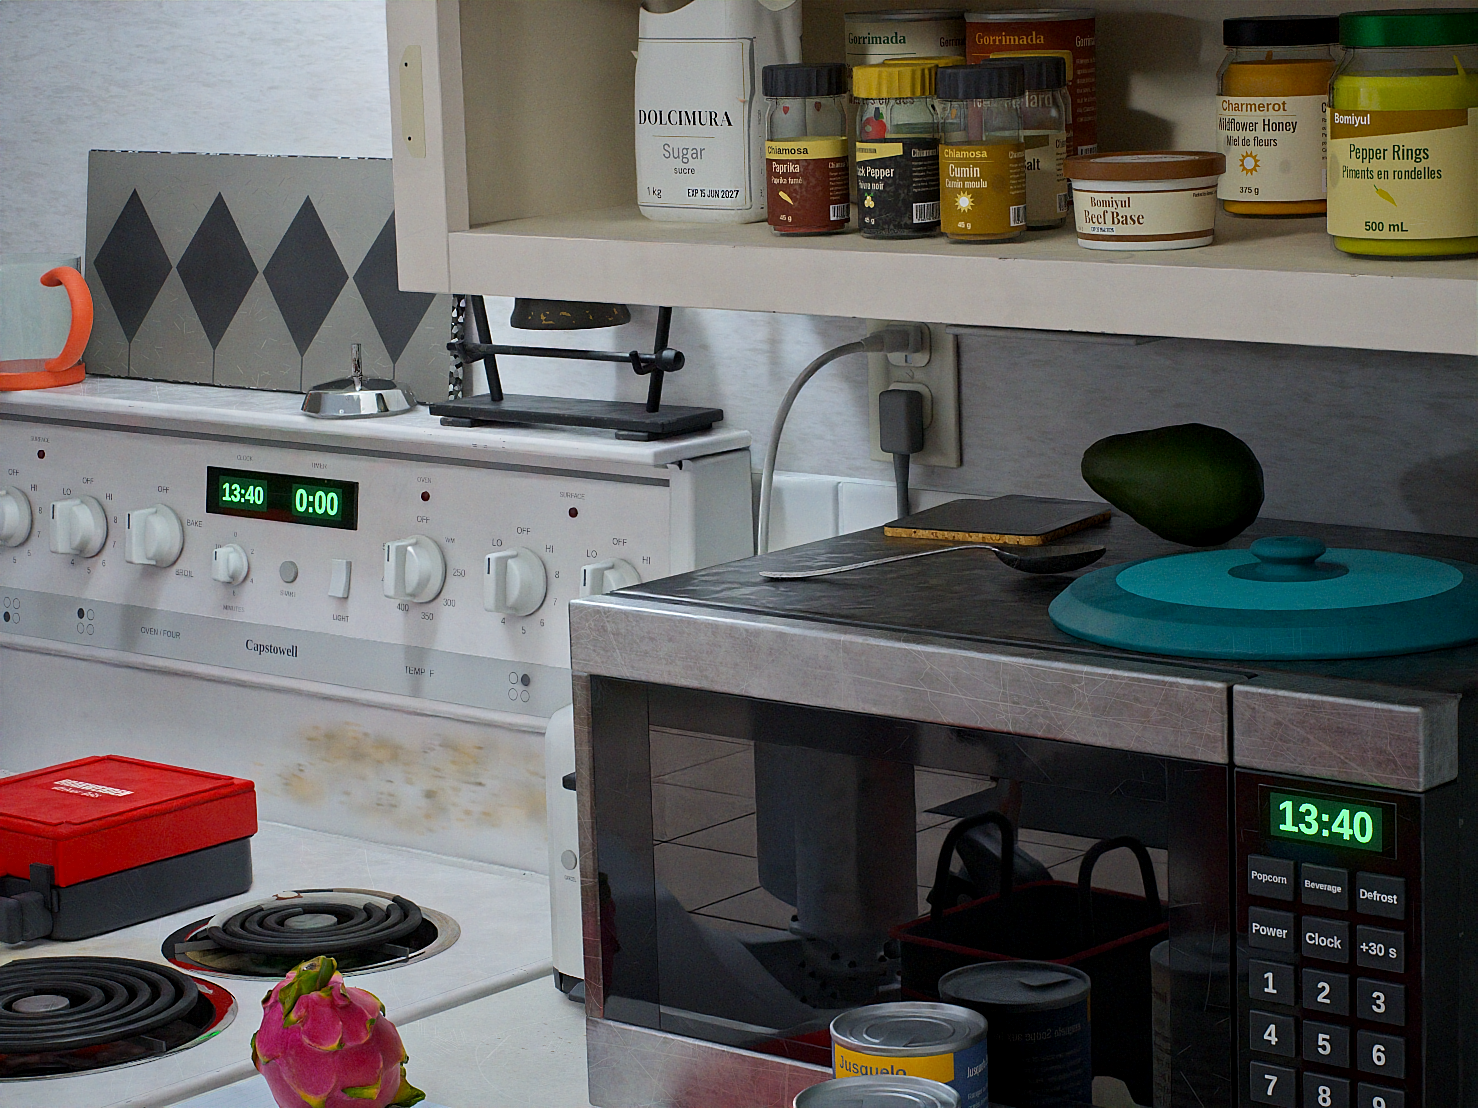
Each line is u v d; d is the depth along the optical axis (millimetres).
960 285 1944
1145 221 1931
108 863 2477
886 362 2401
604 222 2211
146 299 2821
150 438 2781
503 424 2534
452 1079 2148
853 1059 1819
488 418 2511
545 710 2535
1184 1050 1793
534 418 2487
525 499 2539
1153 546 2098
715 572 2063
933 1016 1867
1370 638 1787
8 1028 2230
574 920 2264
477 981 2327
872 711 1882
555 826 2266
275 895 2506
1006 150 1988
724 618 1939
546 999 2297
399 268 2207
